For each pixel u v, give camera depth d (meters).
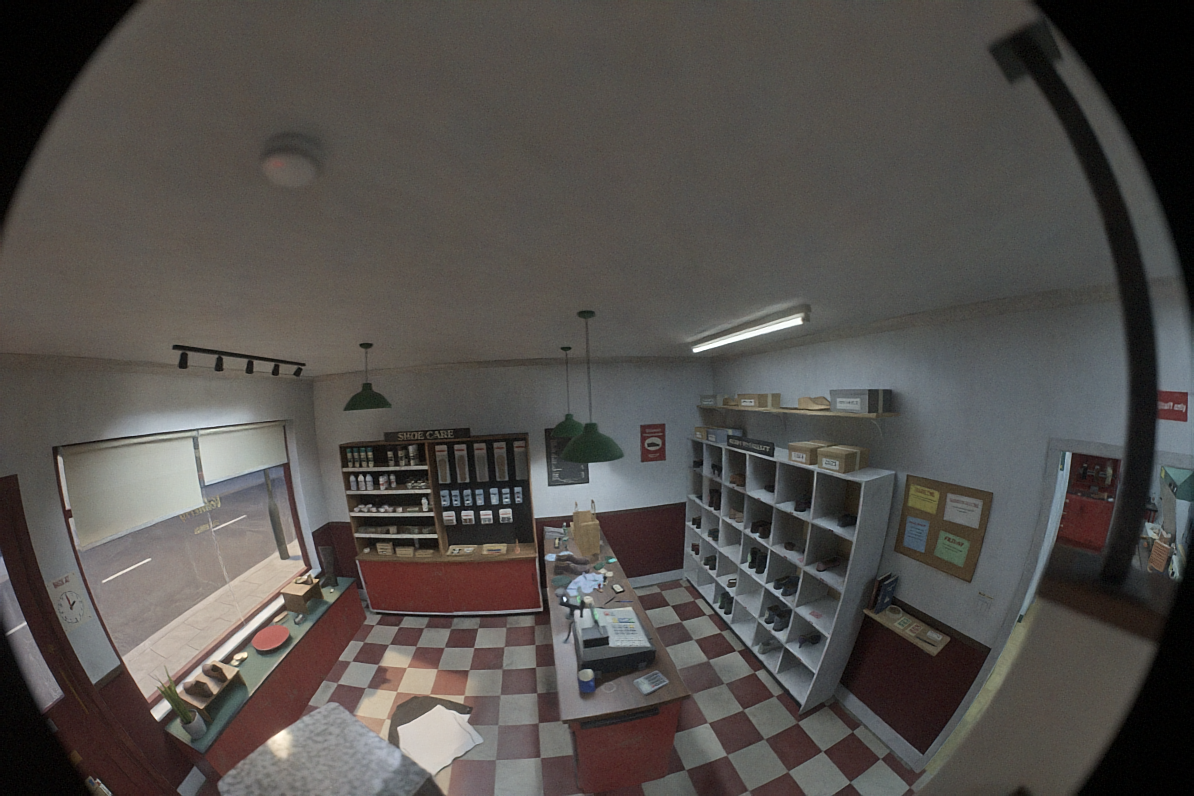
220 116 0.138
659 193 0.549
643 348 2.737
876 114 0.223
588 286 1.133
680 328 1.911
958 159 0.215
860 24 0.104
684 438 3.487
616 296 1.264
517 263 0.885
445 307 1.238
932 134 0.202
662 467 3.469
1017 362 0.616
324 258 0.627
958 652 0.728
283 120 0.207
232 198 0.291
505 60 0.232
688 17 0.169
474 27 0.177
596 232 0.723
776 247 0.742
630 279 1.067
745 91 0.265
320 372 2.546
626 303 1.369
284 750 0.542
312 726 0.715
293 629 1.682
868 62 0.149
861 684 1.287
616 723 1.063
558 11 0.170
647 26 0.188
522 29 0.190
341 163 0.339
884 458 1.434
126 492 0.690
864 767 0.827
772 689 1.737
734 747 1.327
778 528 2.056
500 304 1.284
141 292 0.351
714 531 3.054
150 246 0.250
